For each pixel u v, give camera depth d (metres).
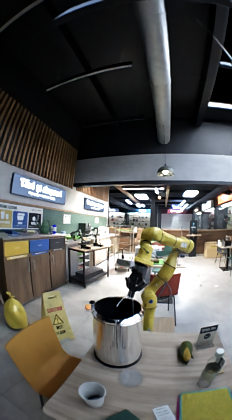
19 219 2.346
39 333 0.558
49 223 2.957
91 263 4.211
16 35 0.896
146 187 6.204
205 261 4.959
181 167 3.659
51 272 2.406
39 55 1.574
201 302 2.132
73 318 1.637
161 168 2.617
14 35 0.874
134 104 3.415
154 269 2.919
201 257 5.644
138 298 2.454
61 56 1.756
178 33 1.317
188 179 3.589
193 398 0.193
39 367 0.406
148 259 0.690
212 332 0.524
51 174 3.263
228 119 3.429
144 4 0.567
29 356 0.401
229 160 3.403
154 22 0.807
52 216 3.339
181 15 0.934
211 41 1.188
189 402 0.177
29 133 2.392
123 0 0.292
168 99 2.230
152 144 3.890
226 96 2.695
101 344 0.445
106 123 3.395
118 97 3.156
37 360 0.430
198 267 4.296
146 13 0.691
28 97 2.125
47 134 2.959
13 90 1.707
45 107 2.692
